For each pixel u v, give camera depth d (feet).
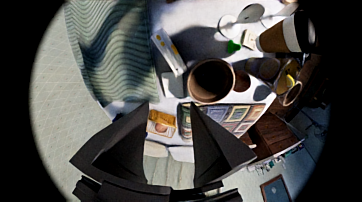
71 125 0.695
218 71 0.545
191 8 0.366
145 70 0.690
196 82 0.718
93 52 0.532
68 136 0.567
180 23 0.460
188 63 0.683
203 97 0.611
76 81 0.828
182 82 0.768
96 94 0.727
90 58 0.537
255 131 2.261
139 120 0.209
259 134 2.009
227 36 0.455
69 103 0.689
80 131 0.909
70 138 0.604
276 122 2.238
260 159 1.548
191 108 0.273
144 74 0.718
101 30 0.393
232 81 0.434
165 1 0.332
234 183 1.590
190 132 1.164
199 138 0.185
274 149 1.255
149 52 0.588
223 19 0.370
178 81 0.735
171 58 0.443
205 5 0.332
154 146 1.867
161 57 0.674
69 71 0.609
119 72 0.727
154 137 1.942
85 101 1.125
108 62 0.643
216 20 0.401
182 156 1.745
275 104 2.833
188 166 2.472
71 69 0.646
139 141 0.198
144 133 0.239
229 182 1.681
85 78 0.729
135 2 0.281
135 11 0.336
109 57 0.605
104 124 1.754
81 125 0.965
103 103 0.868
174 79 0.726
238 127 1.134
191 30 0.490
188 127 1.053
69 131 0.618
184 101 0.980
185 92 0.892
